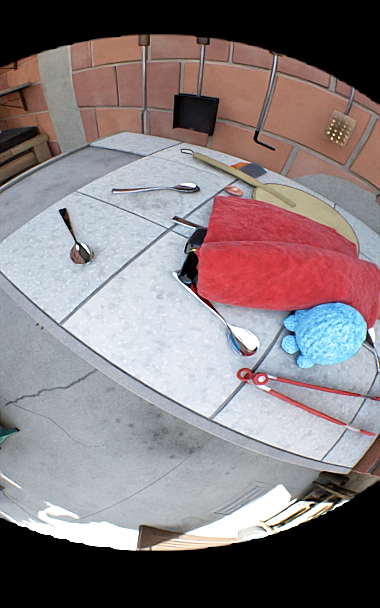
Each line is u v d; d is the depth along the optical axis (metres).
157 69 0.219
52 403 0.939
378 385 0.187
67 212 0.305
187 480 0.735
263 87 0.186
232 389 0.204
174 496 0.671
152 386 0.206
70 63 0.204
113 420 0.914
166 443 0.857
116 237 0.287
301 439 0.168
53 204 0.339
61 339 0.226
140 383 0.208
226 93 0.244
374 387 0.186
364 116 0.110
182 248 0.279
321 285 0.185
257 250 0.189
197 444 0.852
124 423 0.909
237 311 0.242
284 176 0.393
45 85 0.326
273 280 0.195
